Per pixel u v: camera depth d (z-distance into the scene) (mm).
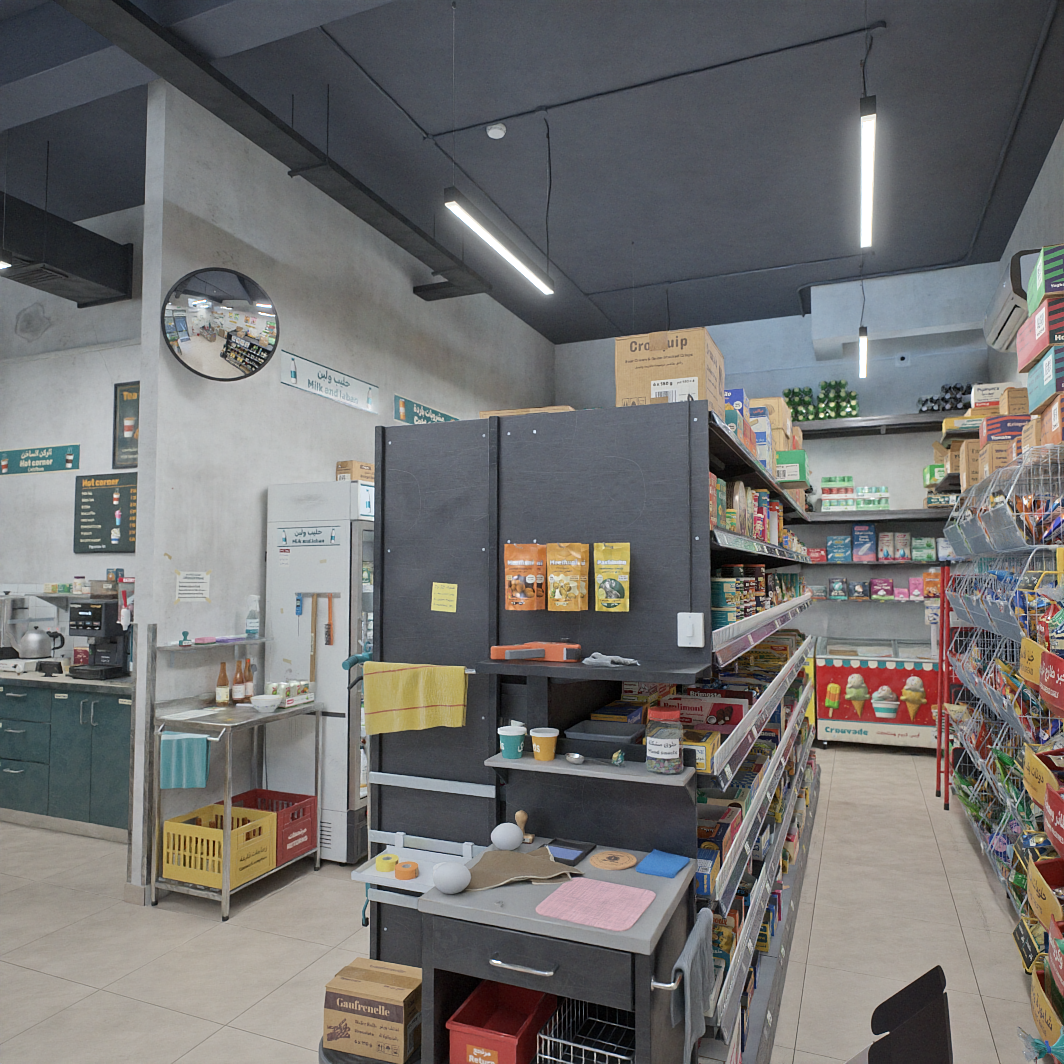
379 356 5493
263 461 4397
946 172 4970
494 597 2075
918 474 7243
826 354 7393
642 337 2042
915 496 7244
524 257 4103
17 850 4336
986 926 3393
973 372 7111
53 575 5559
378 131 4502
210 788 3989
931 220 5647
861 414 7458
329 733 4117
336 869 4054
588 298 7207
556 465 2039
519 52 3820
